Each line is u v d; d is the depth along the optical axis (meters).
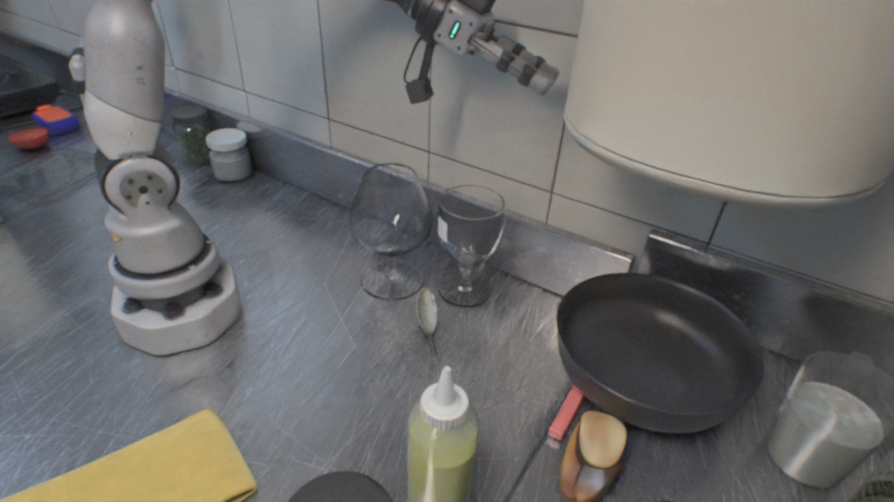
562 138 0.693
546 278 0.790
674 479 0.517
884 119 0.330
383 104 0.828
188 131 1.050
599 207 0.711
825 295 0.590
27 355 0.671
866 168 0.351
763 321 0.642
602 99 0.395
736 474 0.524
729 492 0.509
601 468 0.495
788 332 0.632
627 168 0.401
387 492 0.538
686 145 0.366
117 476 0.531
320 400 0.630
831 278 0.598
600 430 0.508
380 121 0.848
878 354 0.590
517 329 0.734
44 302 0.746
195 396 0.629
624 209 0.692
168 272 0.646
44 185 0.988
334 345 0.699
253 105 1.001
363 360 0.681
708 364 0.616
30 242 0.852
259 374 0.658
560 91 0.664
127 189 0.577
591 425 0.512
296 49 0.874
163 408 0.615
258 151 1.026
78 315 0.728
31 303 0.744
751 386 0.538
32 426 0.592
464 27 0.558
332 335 0.713
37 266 0.807
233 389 0.639
